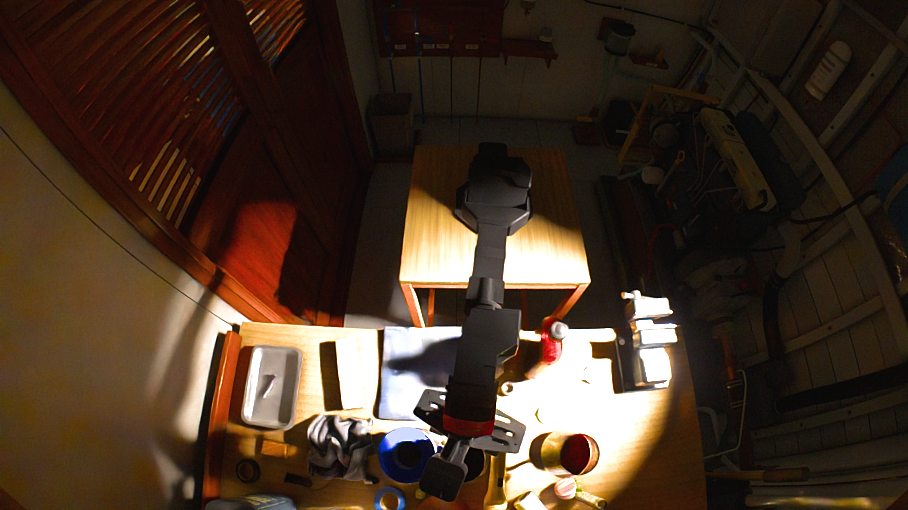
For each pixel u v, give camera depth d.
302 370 0.706
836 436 0.860
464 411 0.377
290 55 1.097
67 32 0.252
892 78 0.593
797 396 1.027
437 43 1.955
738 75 1.475
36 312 0.240
